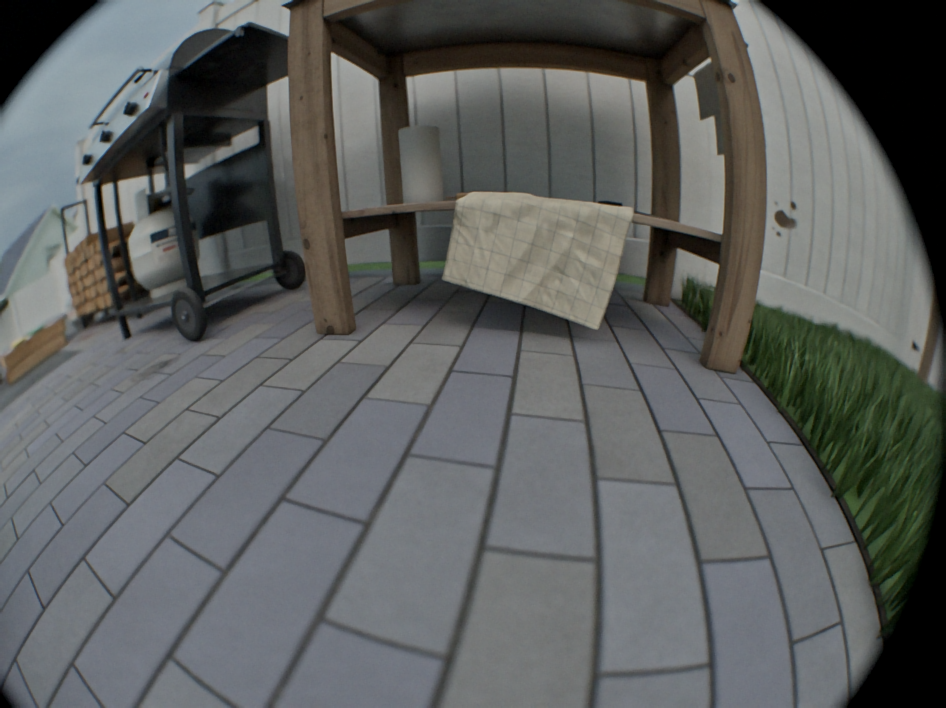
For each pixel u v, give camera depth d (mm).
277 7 647
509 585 238
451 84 837
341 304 689
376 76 707
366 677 177
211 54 401
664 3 152
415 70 695
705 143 628
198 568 245
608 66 529
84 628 147
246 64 532
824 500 207
